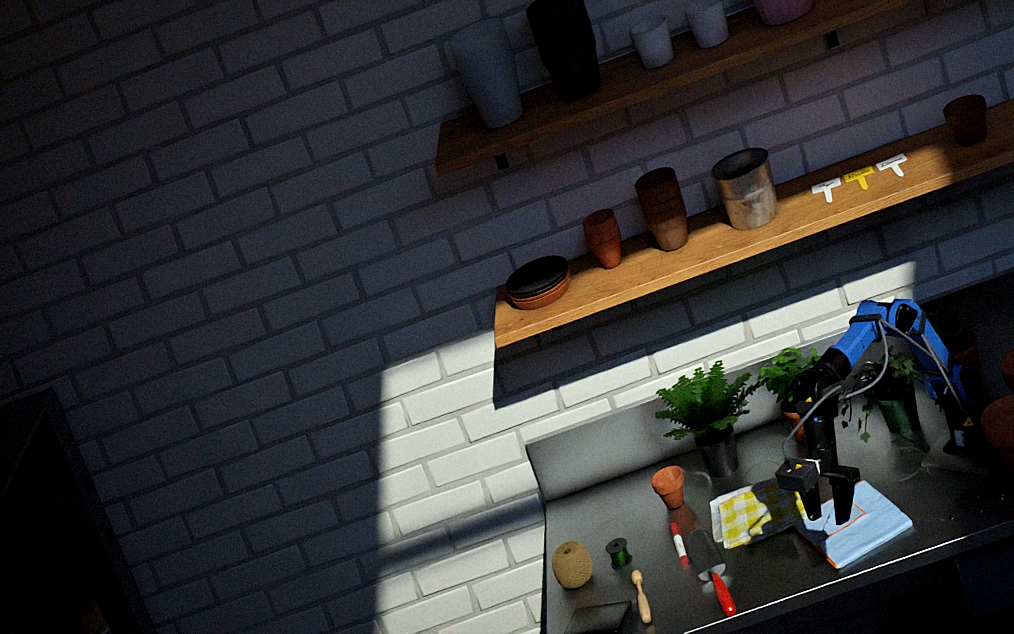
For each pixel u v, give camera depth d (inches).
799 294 164.09
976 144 153.60
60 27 155.19
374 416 166.41
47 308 162.64
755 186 153.27
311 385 165.44
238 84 157.06
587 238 157.01
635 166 160.22
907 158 155.93
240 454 167.23
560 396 166.44
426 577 171.31
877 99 158.85
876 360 165.07
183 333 163.63
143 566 170.27
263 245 161.36
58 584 166.22
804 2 149.35
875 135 159.81
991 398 157.59
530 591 172.05
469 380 165.63
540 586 171.93
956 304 163.67
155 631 171.00
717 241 154.93
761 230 153.79
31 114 157.45
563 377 165.90
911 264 163.42
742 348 165.52
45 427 161.69
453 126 156.34
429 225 161.25
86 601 166.80
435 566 171.00
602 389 166.21
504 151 149.14
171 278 162.03
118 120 157.81
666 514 159.71
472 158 149.24
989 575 144.88
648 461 167.42
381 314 163.56
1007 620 174.21
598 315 164.15
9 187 159.26
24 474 162.96
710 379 159.83
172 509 168.59
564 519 164.81
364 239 161.50
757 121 159.27
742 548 151.40
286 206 160.35
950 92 158.87
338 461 167.63
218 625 172.23
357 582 171.31
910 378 158.41
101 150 158.41
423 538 170.16
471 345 164.70
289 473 167.98
